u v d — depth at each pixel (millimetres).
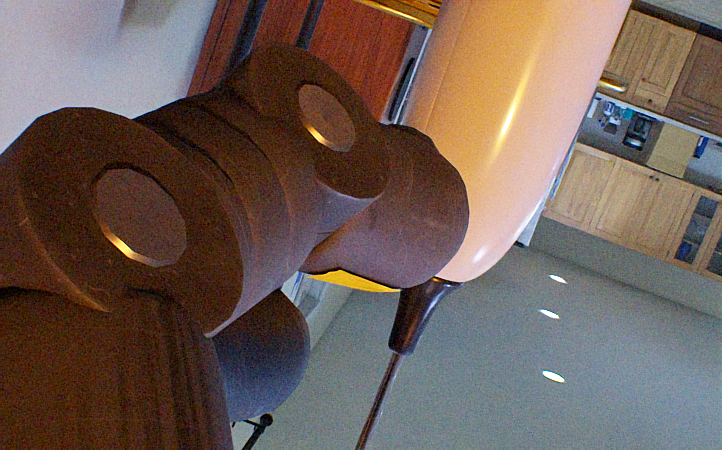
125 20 1564
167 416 91
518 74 188
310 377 6264
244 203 116
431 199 145
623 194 11898
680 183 11819
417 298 205
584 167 11903
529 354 8285
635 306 11349
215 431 95
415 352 7368
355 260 142
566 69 190
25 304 93
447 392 6836
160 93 1849
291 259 125
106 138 105
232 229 110
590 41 190
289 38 1454
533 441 6549
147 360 93
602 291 11488
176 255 102
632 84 11463
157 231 102
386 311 8040
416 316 206
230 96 126
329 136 132
